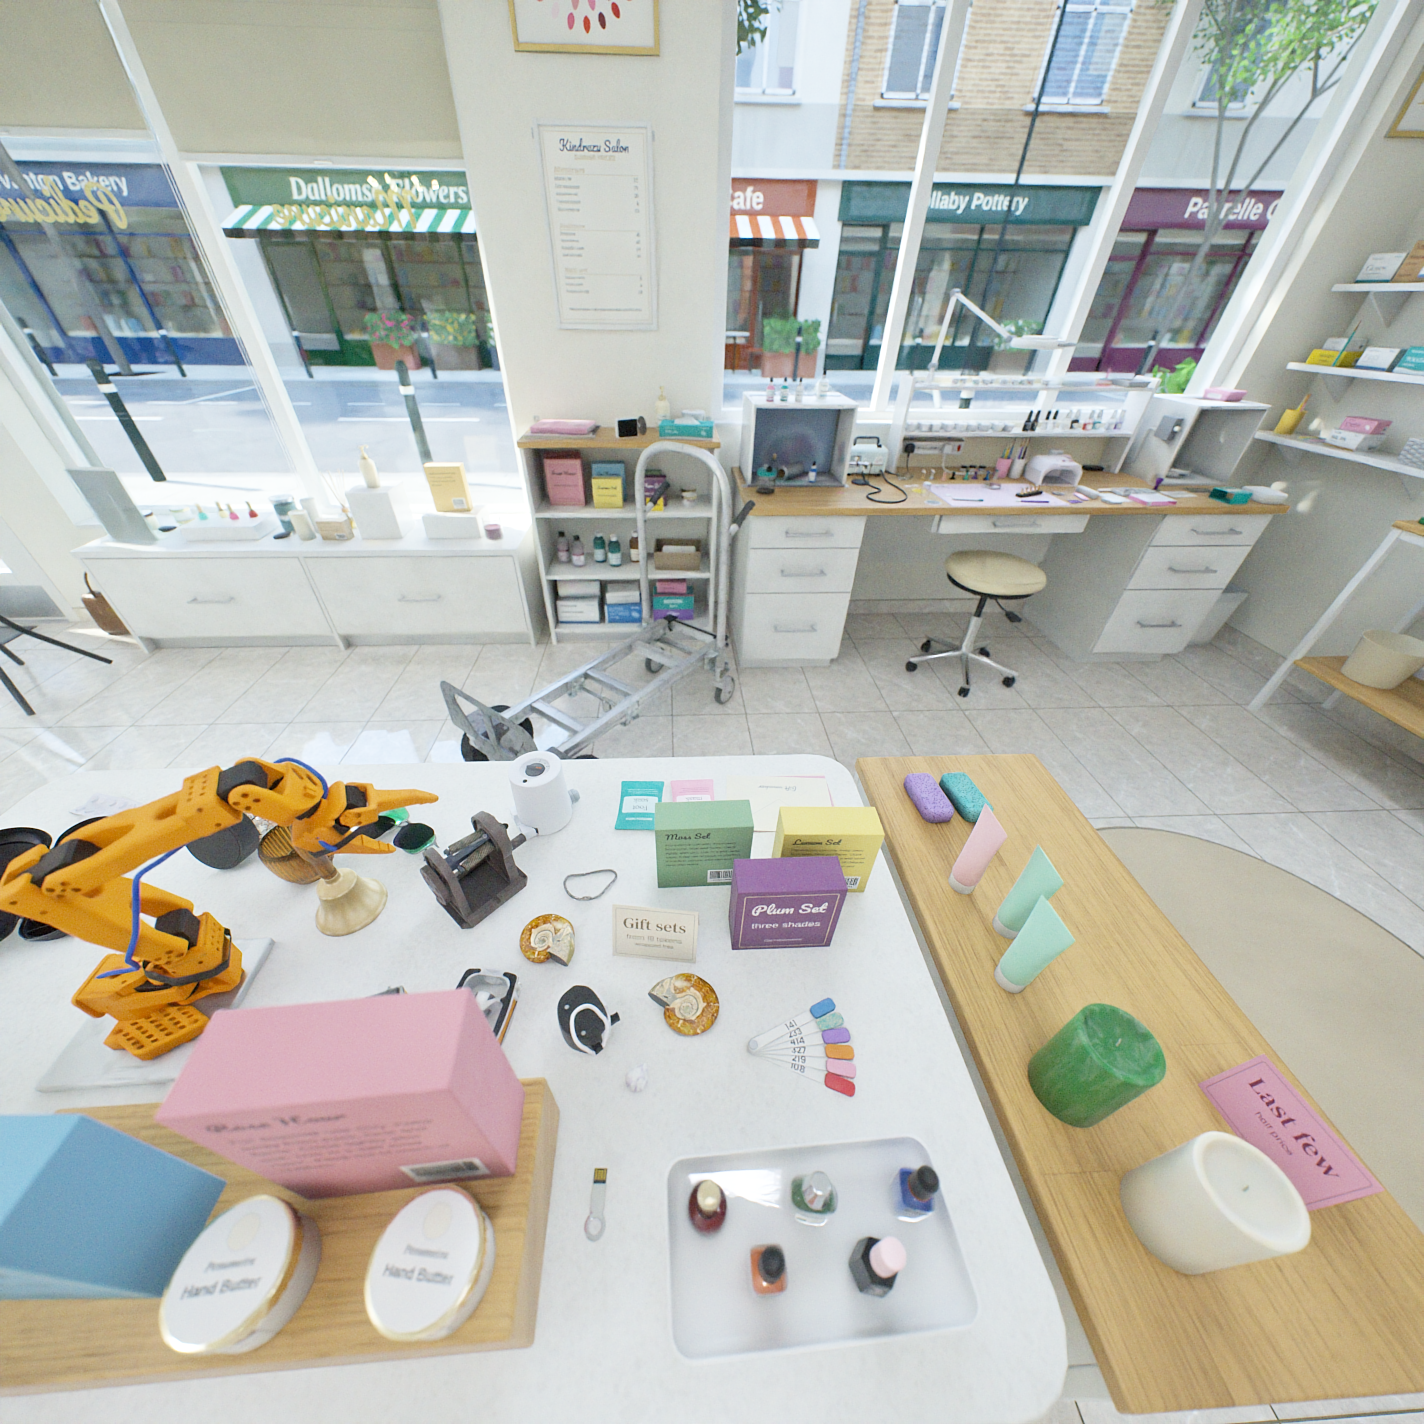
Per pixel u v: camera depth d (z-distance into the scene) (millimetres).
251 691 2313
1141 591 2284
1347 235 2048
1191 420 2114
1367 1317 424
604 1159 489
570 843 770
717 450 2138
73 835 452
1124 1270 444
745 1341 402
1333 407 2286
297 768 527
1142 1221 452
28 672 2408
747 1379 390
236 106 1800
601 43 1668
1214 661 2595
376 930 662
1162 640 2444
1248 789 1914
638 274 2015
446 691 1617
